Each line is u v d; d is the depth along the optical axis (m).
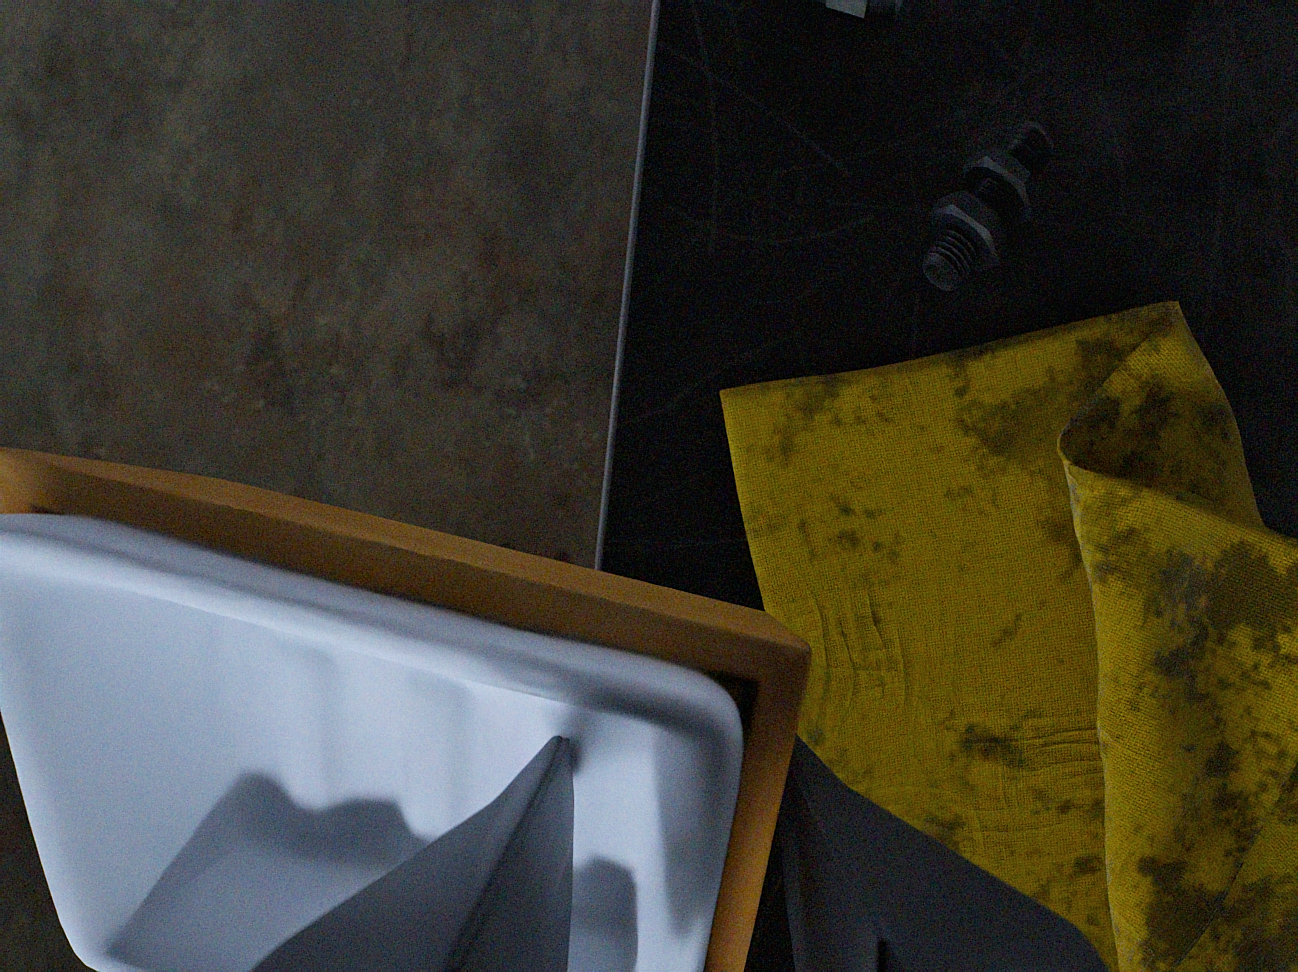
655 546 0.268
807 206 0.263
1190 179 0.260
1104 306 0.262
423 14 1.140
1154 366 0.249
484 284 1.153
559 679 0.122
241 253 1.157
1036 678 0.267
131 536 0.129
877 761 0.269
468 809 0.169
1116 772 0.255
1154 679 0.251
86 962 0.166
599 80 1.139
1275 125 0.259
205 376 1.165
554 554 1.166
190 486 0.141
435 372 1.159
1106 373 0.262
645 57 1.137
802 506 0.265
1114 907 0.258
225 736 0.167
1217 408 0.252
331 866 0.179
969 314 0.263
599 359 1.154
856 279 0.264
